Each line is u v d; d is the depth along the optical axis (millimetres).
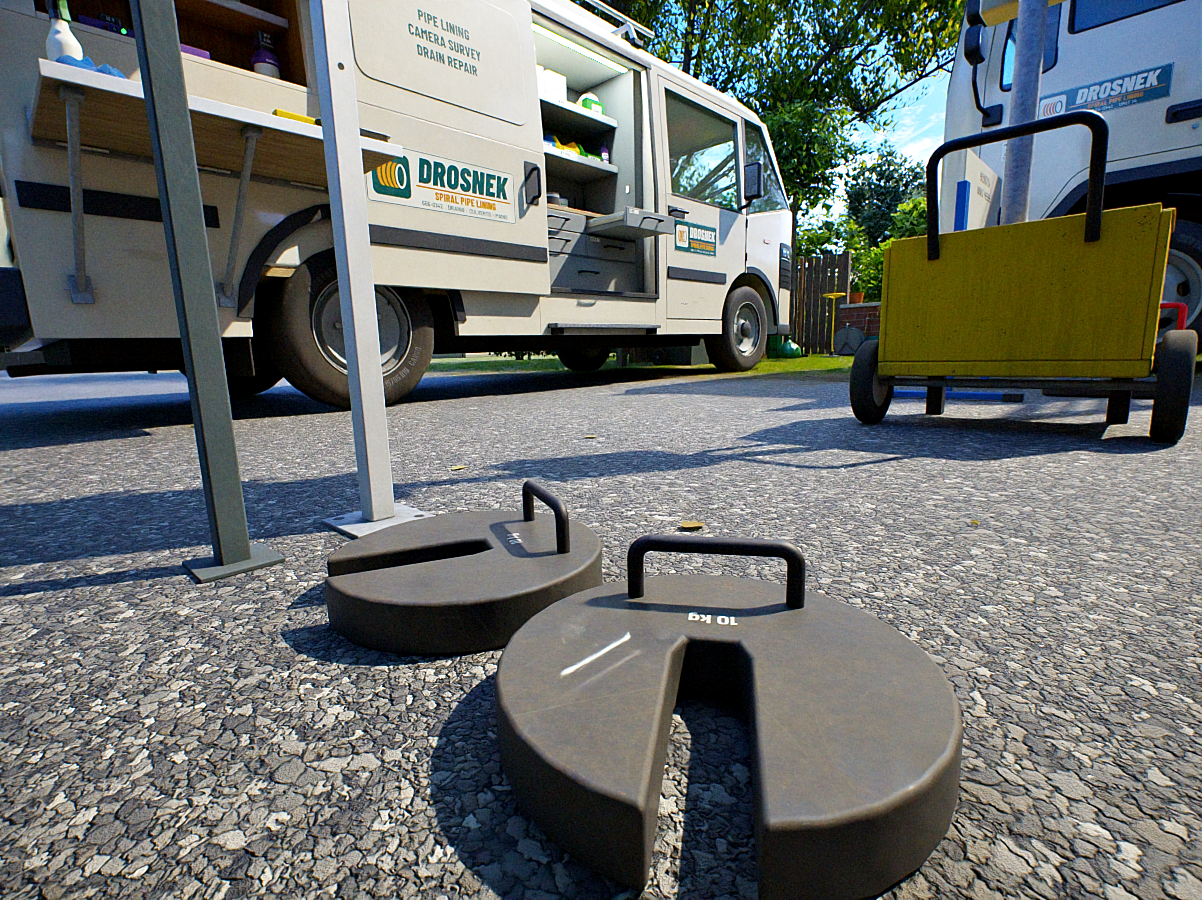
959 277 1321
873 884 229
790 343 7862
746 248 4402
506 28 2682
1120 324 1147
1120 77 2863
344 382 2350
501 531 583
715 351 4490
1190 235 2832
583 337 3803
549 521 612
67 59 1326
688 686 365
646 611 396
